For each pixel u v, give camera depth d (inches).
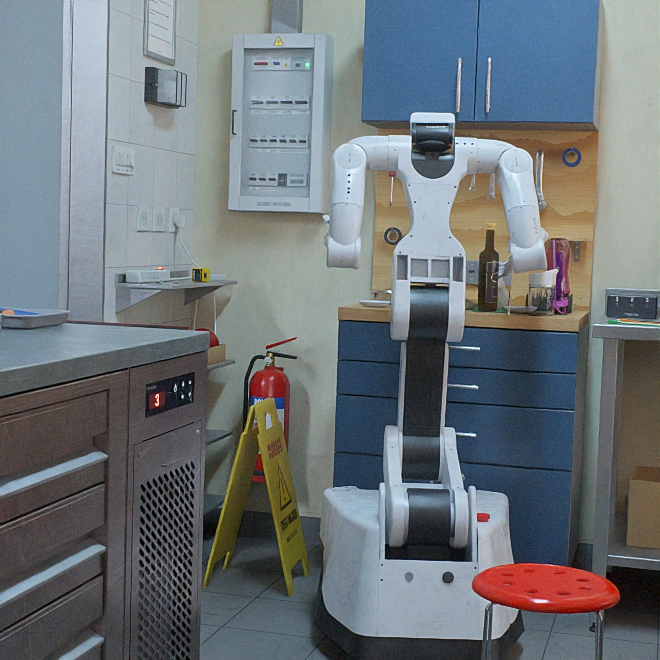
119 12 149.86
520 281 162.94
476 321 146.66
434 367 134.86
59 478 79.50
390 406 150.29
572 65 149.33
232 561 163.97
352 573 125.09
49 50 148.99
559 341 144.25
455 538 123.43
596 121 154.29
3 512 72.89
